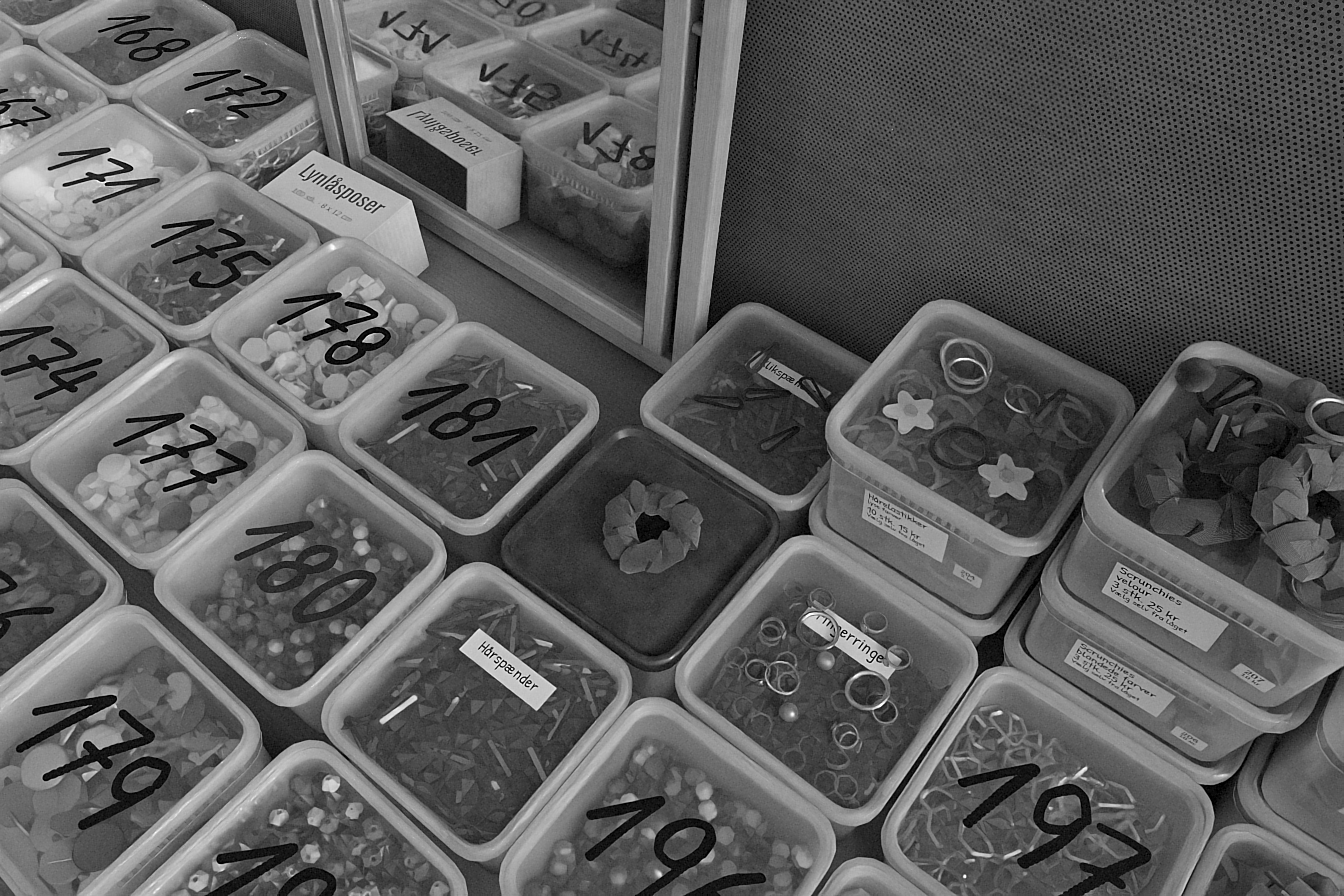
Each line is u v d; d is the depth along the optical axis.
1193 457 0.696
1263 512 0.640
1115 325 0.862
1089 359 0.904
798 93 0.918
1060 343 0.913
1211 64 0.678
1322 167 0.676
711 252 1.014
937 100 0.830
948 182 0.876
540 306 1.258
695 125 0.916
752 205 1.054
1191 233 0.765
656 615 0.900
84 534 1.082
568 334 1.232
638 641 0.886
